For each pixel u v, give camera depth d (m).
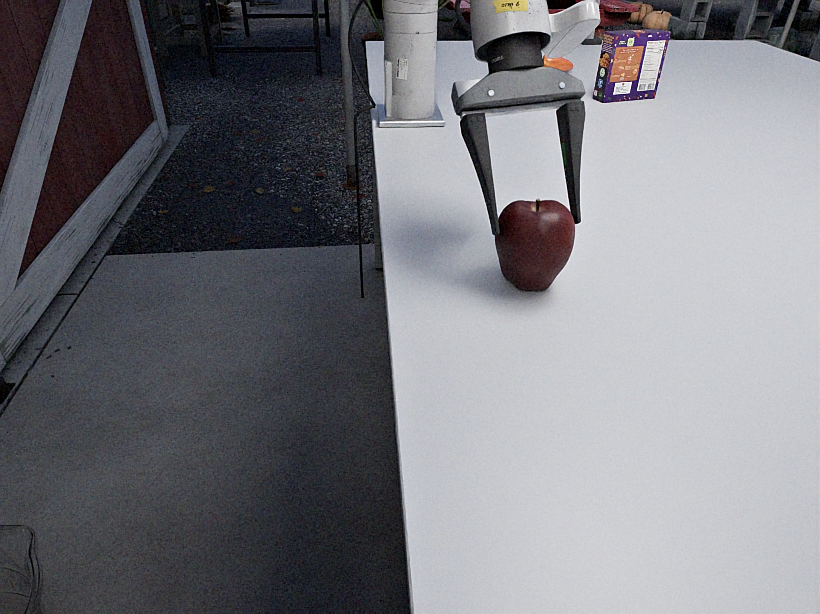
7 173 1.688
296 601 1.090
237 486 1.307
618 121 1.067
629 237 0.688
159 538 1.197
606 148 0.945
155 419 1.475
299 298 1.937
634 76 1.155
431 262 0.636
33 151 1.805
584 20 0.518
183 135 3.309
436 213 0.738
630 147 0.950
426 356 0.503
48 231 1.913
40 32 1.918
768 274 0.621
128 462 1.360
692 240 0.683
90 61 2.292
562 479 0.395
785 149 0.951
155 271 2.073
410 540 0.356
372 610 1.078
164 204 2.555
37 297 1.786
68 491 1.290
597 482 0.393
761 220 0.730
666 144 0.965
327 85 4.274
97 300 1.918
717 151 0.939
